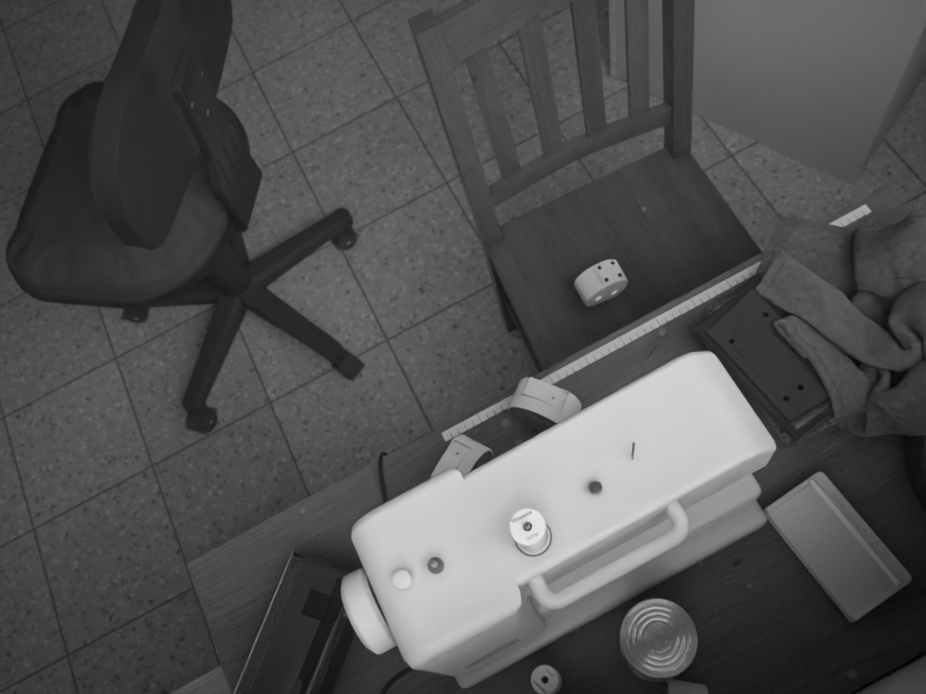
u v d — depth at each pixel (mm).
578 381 1058
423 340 1958
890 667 889
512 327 1908
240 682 993
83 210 1528
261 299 1922
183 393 2012
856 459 970
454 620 710
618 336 1070
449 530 738
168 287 1515
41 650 1842
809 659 904
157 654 1797
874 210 1075
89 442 2006
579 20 1208
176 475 1938
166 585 1848
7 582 1912
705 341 989
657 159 1510
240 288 1908
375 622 735
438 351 1942
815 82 1729
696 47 1858
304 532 1046
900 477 955
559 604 708
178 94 1233
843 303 965
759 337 963
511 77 2185
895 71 1584
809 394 930
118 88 1114
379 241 2073
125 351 2080
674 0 1212
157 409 2008
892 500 947
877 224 1067
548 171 1431
